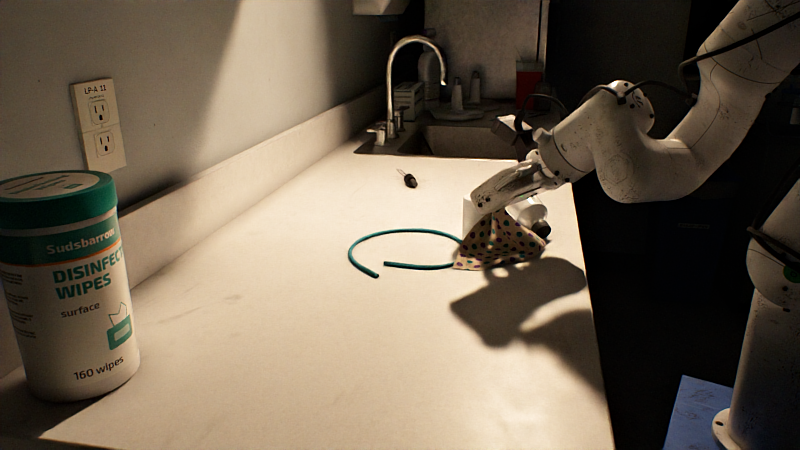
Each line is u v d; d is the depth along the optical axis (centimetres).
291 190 123.5
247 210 111.4
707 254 262.2
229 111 108.3
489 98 234.4
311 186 126.2
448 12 227.2
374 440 52.2
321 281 82.4
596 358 64.2
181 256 90.9
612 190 69.7
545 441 52.0
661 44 268.8
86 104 72.9
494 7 223.4
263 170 117.3
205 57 99.4
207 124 101.3
